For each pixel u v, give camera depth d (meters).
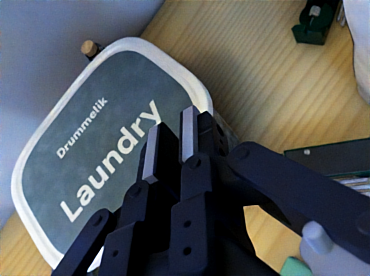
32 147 0.351
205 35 0.439
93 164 0.308
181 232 0.105
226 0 0.440
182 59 0.444
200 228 0.102
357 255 0.083
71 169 0.318
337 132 0.335
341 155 0.299
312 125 0.347
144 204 0.133
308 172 0.101
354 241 0.080
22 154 0.352
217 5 0.444
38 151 0.345
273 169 0.109
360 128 0.326
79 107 0.337
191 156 0.137
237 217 0.131
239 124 0.383
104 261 0.116
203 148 0.145
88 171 0.308
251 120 0.378
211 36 0.435
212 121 0.156
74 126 0.333
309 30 0.350
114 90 0.323
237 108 0.390
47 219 0.314
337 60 0.355
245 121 0.381
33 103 0.441
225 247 0.101
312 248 0.093
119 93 0.319
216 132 0.154
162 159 0.156
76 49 0.442
